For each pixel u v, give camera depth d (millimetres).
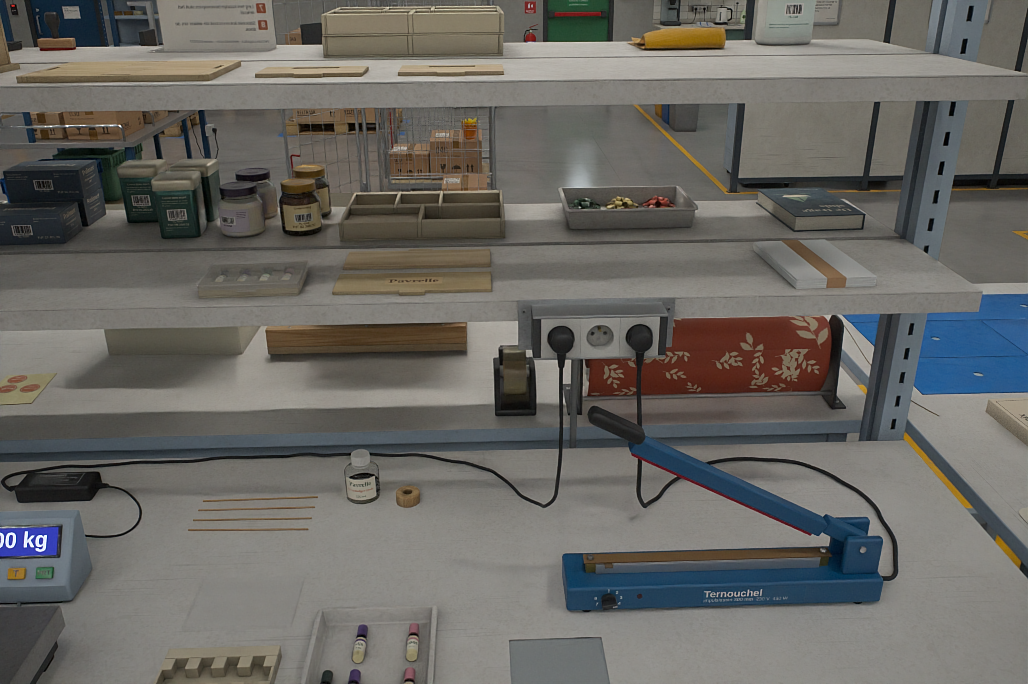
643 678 1169
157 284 1407
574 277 1425
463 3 11755
